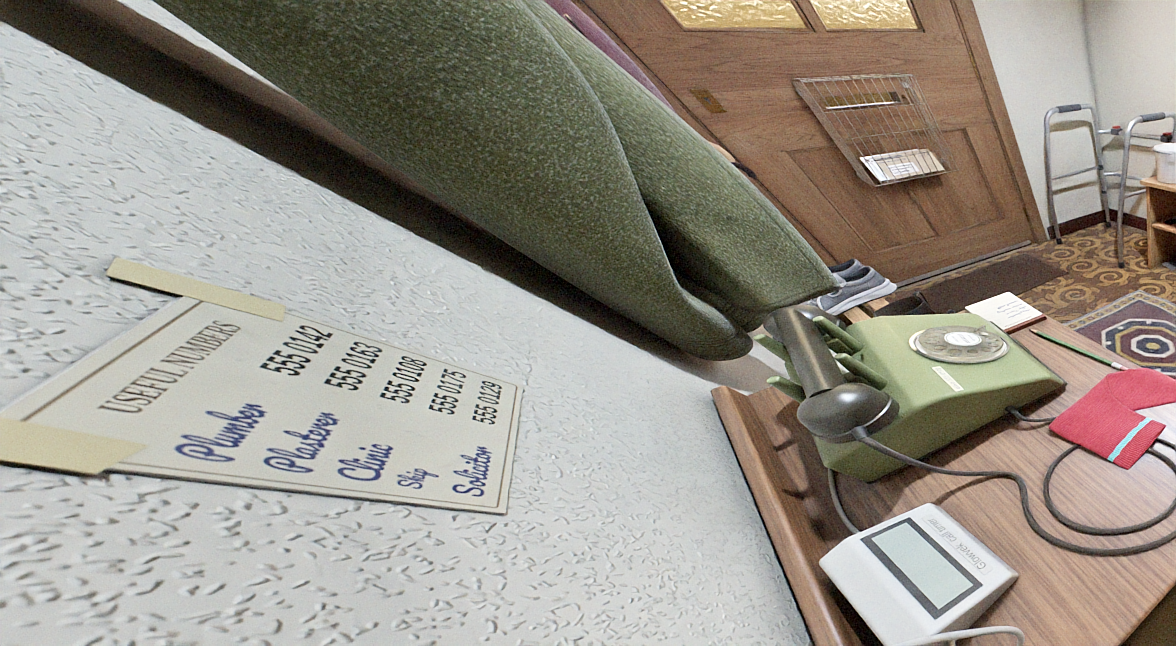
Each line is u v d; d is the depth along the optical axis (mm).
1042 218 2103
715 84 1057
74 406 109
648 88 515
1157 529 307
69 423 106
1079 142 1961
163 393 123
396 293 222
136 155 178
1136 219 2288
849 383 277
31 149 151
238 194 199
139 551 99
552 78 266
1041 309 1642
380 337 193
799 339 305
